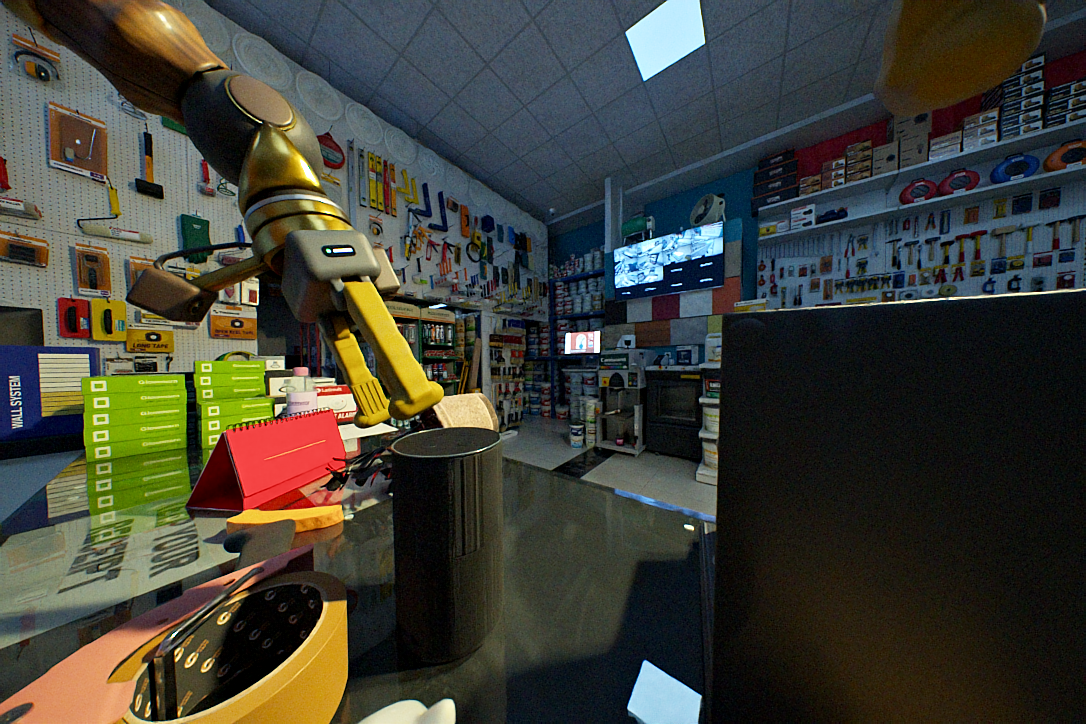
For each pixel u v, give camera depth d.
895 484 0.102
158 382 0.667
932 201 3.017
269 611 0.191
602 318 5.659
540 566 0.298
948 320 0.095
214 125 0.167
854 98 3.257
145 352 1.902
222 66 0.175
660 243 3.990
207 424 0.695
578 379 5.624
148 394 0.655
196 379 0.758
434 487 0.189
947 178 3.005
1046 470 0.087
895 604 0.103
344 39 2.597
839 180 3.444
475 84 3.035
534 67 2.868
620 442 3.593
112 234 1.765
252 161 0.170
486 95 3.162
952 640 0.097
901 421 0.101
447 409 0.482
